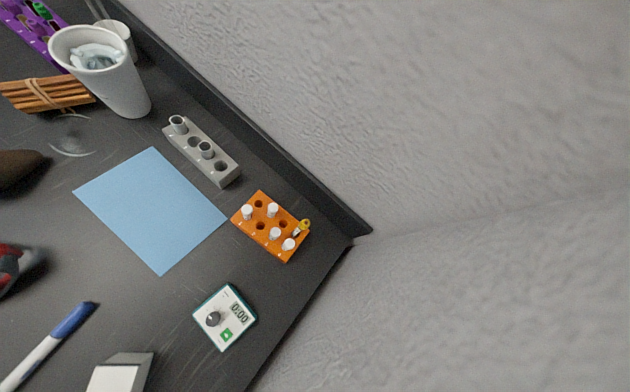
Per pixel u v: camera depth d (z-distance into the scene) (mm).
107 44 355
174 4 309
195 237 390
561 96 134
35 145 368
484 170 197
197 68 399
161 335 337
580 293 124
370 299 298
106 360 290
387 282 295
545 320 128
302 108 294
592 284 123
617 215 137
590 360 103
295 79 264
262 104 348
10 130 365
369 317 270
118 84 348
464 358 149
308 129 319
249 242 418
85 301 319
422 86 180
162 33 389
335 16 184
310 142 339
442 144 205
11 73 392
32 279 315
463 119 178
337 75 223
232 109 399
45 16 369
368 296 308
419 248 292
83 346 309
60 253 333
